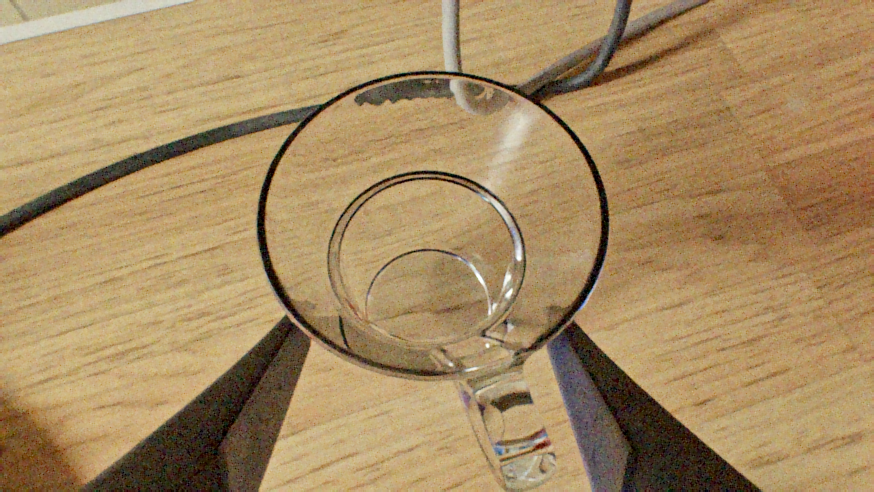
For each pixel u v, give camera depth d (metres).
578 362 0.122
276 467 0.206
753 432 0.212
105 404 0.214
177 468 0.083
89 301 0.231
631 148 0.263
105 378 0.218
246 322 0.228
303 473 0.205
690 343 0.226
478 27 0.293
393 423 0.212
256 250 0.241
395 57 0.284
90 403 0.214
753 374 0.221
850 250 0.243
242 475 0.098
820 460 0.208
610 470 0.099
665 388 0.218
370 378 0.219
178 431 0.092
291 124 0.267
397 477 0.205
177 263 0.238
